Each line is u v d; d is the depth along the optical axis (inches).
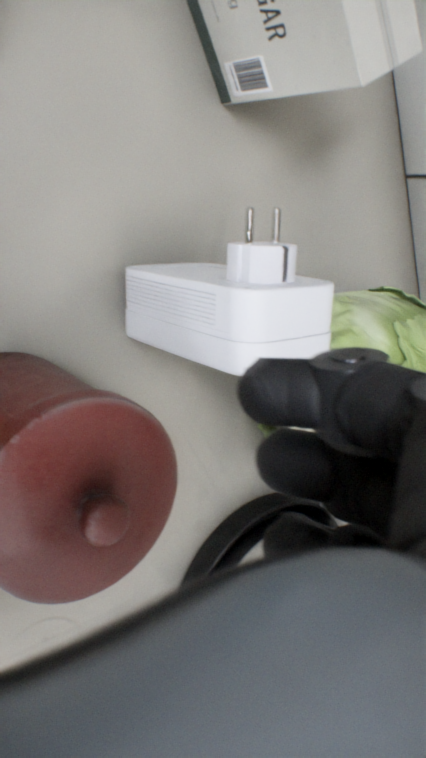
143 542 12.38
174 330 13.63
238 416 19.29
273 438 5.47
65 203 14.25
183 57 15.09
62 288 14.73
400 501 2.97
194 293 12.87
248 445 19.88
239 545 19.53
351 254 20.53
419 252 22.21
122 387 16.44
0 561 10.57
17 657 16.59
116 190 14.93
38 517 10.71
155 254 16.02
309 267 19.51
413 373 4.19
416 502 2.75
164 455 12.15
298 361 4.89
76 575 11.56
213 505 19.61
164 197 15.77
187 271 14.67
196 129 15.83
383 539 5.36
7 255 13.76
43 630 16.88
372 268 21.35
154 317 14.29
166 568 19.07
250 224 12.62
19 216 13.70
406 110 19.74
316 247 19.47
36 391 11.65
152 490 12.14
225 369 12.44
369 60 12.42
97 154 14.42
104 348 15.81
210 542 19.55
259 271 12.48
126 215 15.25
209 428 18.68
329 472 5.16
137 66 14.45
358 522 5.16
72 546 11.27
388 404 4.10
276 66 13.87
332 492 5.22
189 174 16.04
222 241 17.21
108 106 14.28
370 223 20.70
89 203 14.60
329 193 19.22
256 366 5.01
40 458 10.50
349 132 19.08
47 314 14.67
